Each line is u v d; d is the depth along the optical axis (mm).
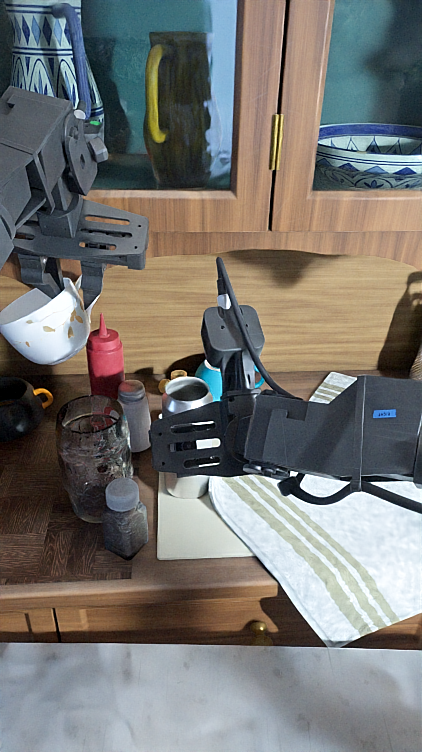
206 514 751
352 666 639
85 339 590
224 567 685
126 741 570
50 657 640
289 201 588
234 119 546
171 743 569
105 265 520
